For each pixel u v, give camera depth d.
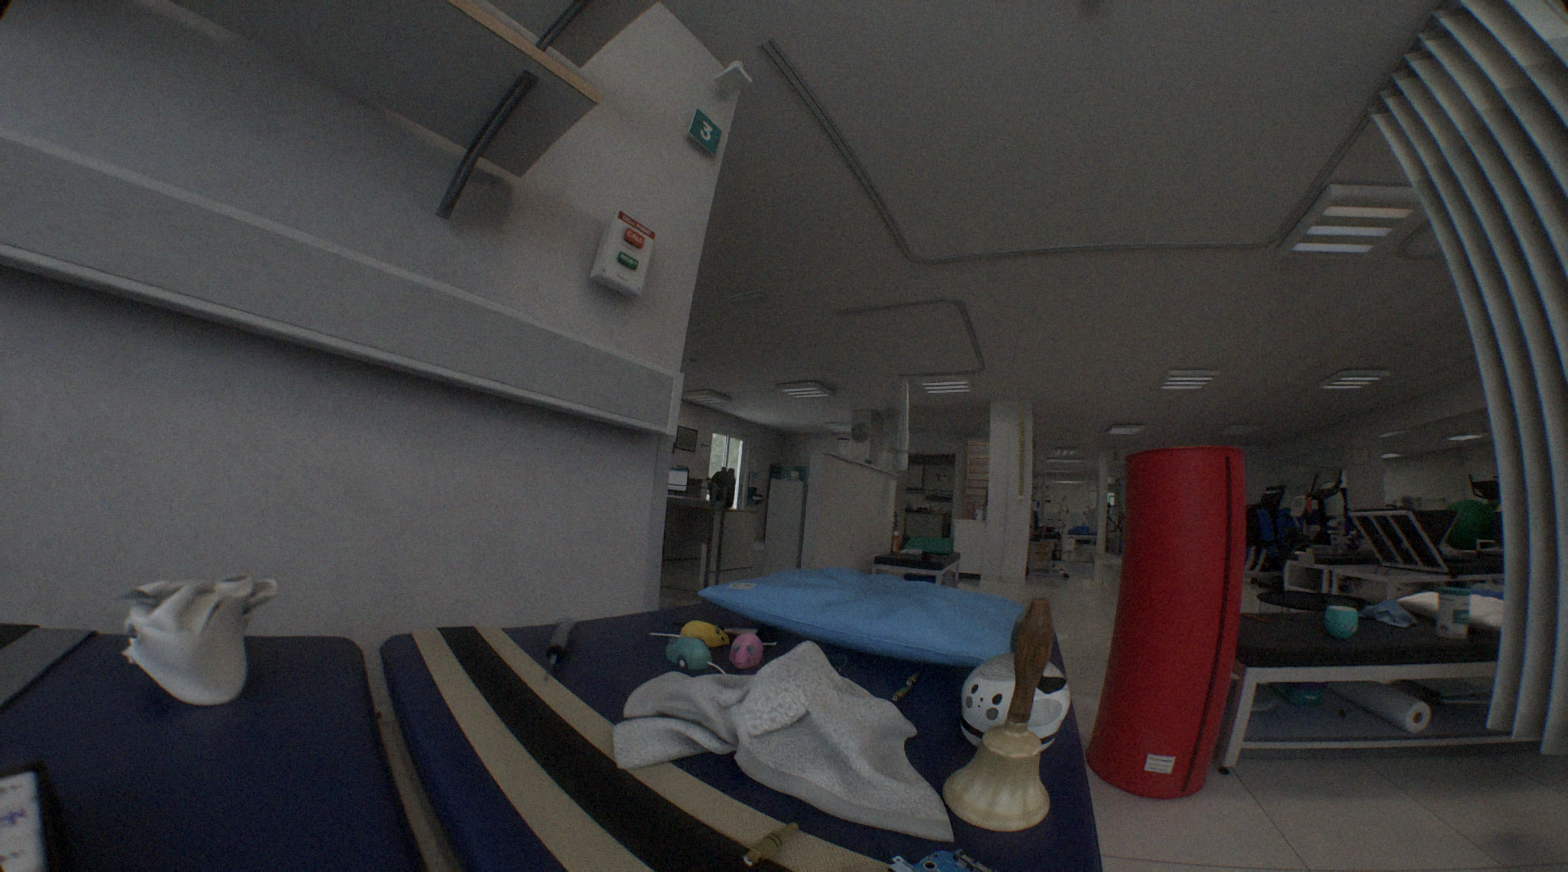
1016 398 5.166
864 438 6.751
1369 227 0.715
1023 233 1.973
